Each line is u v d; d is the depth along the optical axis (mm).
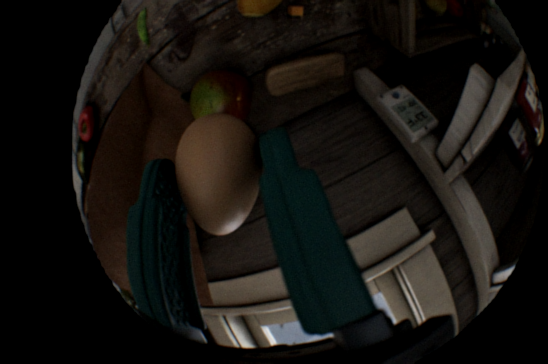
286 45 326
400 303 270
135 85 181
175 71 263
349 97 514
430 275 227
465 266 212
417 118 296
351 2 287
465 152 180
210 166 60
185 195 59
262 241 370
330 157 435
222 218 61
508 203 221
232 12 234
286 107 446
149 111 213
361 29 346
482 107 130
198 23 220
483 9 184
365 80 402
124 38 139
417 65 520
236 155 67
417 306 209
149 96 224
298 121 516
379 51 408
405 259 258
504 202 230
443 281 208
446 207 266
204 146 61
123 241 82
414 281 233
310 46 345
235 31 265
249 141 75
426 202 321
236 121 76
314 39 335
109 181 96
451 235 265
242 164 68
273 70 314
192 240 165
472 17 244
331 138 461
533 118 81
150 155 185
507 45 292
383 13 262
